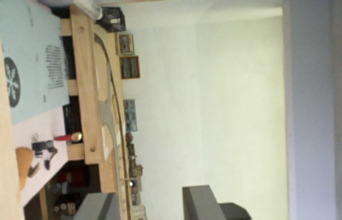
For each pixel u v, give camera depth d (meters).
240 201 3.017
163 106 2.882
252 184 3.001
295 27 2.029
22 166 1.038
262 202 3.022
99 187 2.974
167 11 2.054
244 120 2.934
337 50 2.000
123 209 2.286
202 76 2.882
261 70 2.887
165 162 2.939
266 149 2.967
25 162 1.048
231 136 2.947
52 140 1.392
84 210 0.079
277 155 2.976
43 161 1.355
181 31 2.814
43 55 1.354
